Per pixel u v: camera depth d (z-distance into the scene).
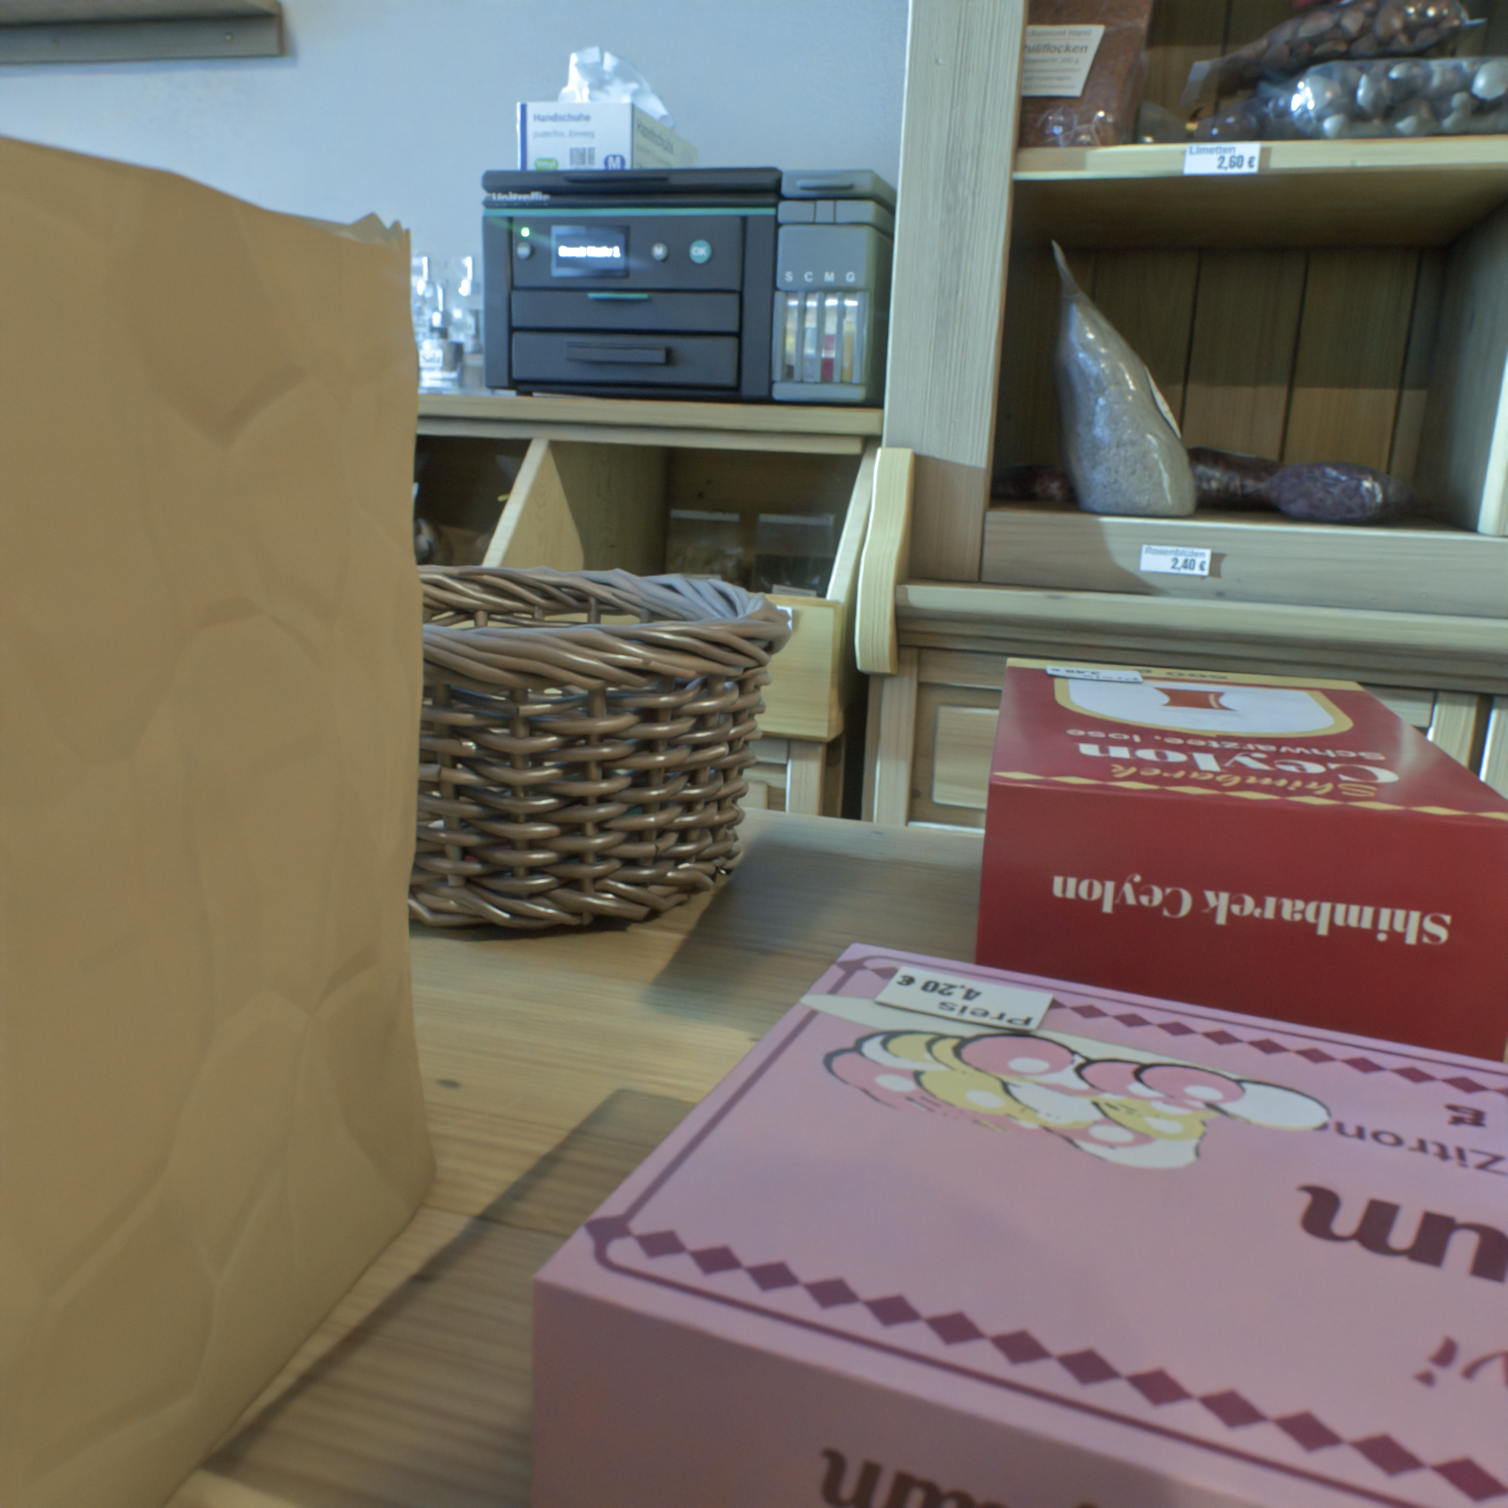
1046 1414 0.129
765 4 1.504
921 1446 0.132
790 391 1.232
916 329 1.106
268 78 1.697
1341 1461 0.125
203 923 0.165
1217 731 0.319
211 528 0.162
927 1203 0.163
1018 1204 0.164
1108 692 0.362
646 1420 0.144
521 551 1.296
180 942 0.161
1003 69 1.045
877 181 1.181
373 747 0.201
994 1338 0.139
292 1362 0.190
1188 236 1.334
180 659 0.159
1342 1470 0.124
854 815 1.285
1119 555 1.097
